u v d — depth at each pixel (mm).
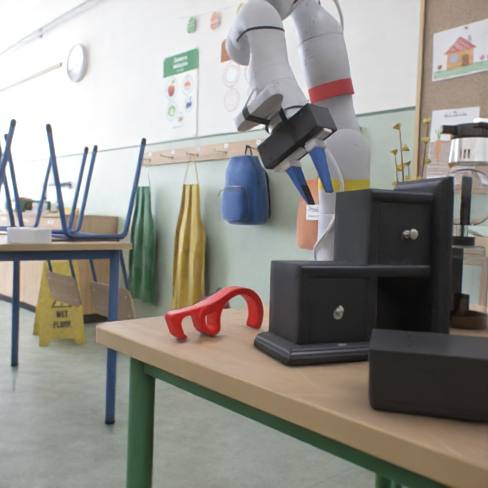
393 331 565
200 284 3541
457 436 440
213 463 1949
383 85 2594
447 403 472
